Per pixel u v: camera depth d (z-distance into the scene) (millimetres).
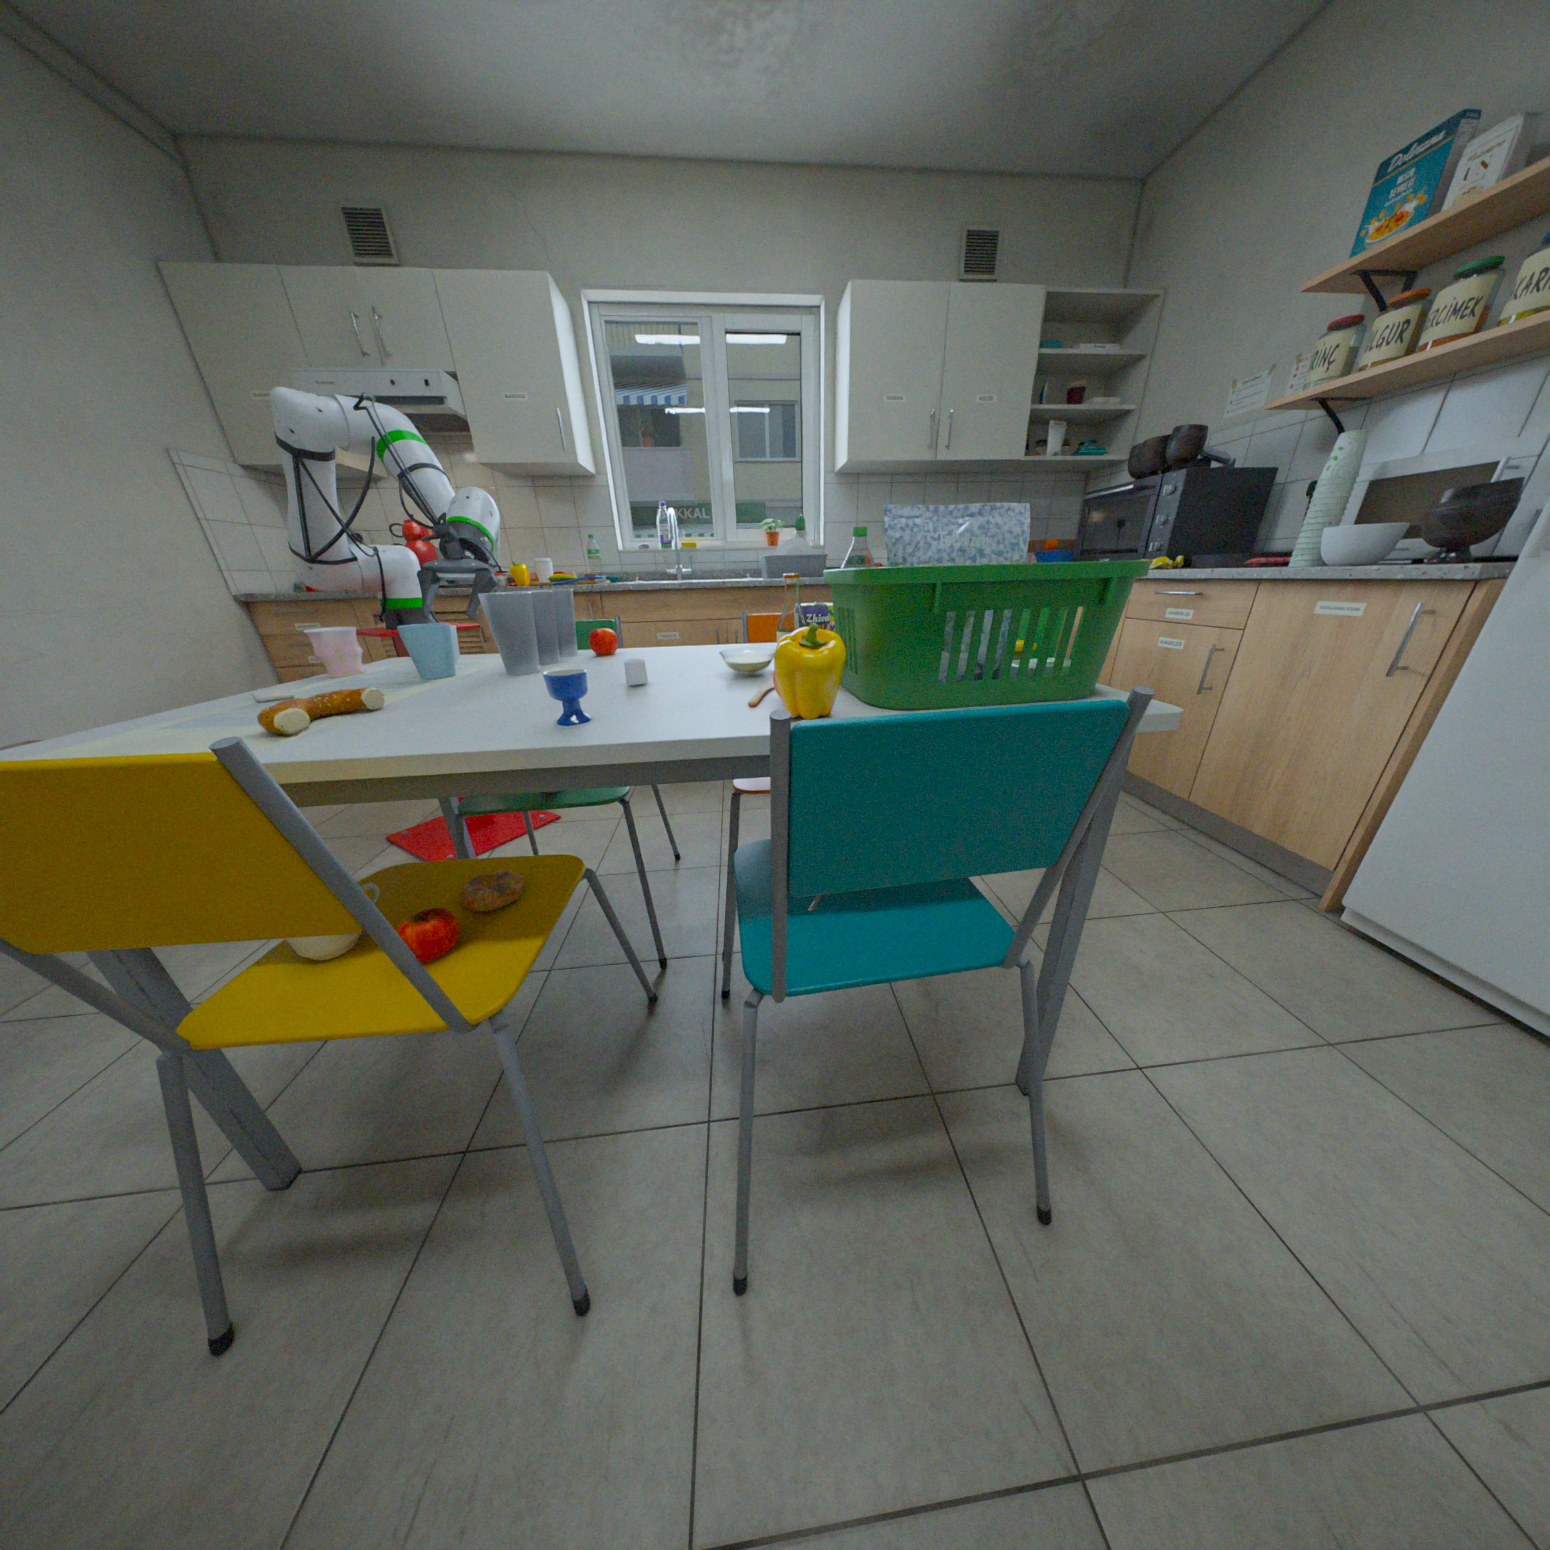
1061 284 2516
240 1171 814
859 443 2412
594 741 528
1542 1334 606
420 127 2015
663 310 2483
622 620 2383
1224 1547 480
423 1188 784
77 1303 668
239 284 1971
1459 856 1031
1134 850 1664
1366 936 1255
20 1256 717
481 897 726
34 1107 925
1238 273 1992
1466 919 1027
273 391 1114
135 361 1836
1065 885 735
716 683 802
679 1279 675
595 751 523
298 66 1767
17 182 1553
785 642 541
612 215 2243
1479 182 1266
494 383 2176
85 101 1737
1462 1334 608
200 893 390
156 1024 505
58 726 1567
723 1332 626
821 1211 743
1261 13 1682
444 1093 930
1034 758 407
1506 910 972
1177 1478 517
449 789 563
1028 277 2491
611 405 2612
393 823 1998
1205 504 1839
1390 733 1183
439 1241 721
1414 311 1385
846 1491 515
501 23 1649
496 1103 910
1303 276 1773
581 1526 500
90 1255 716
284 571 2383
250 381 2088
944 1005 1089
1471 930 1021
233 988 604
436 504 1254
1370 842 1262
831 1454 537
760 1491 517
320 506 1280
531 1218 744
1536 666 916
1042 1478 520
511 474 2542
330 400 1184
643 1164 809
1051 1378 584
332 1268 695
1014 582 554
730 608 2414
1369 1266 669
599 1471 531
